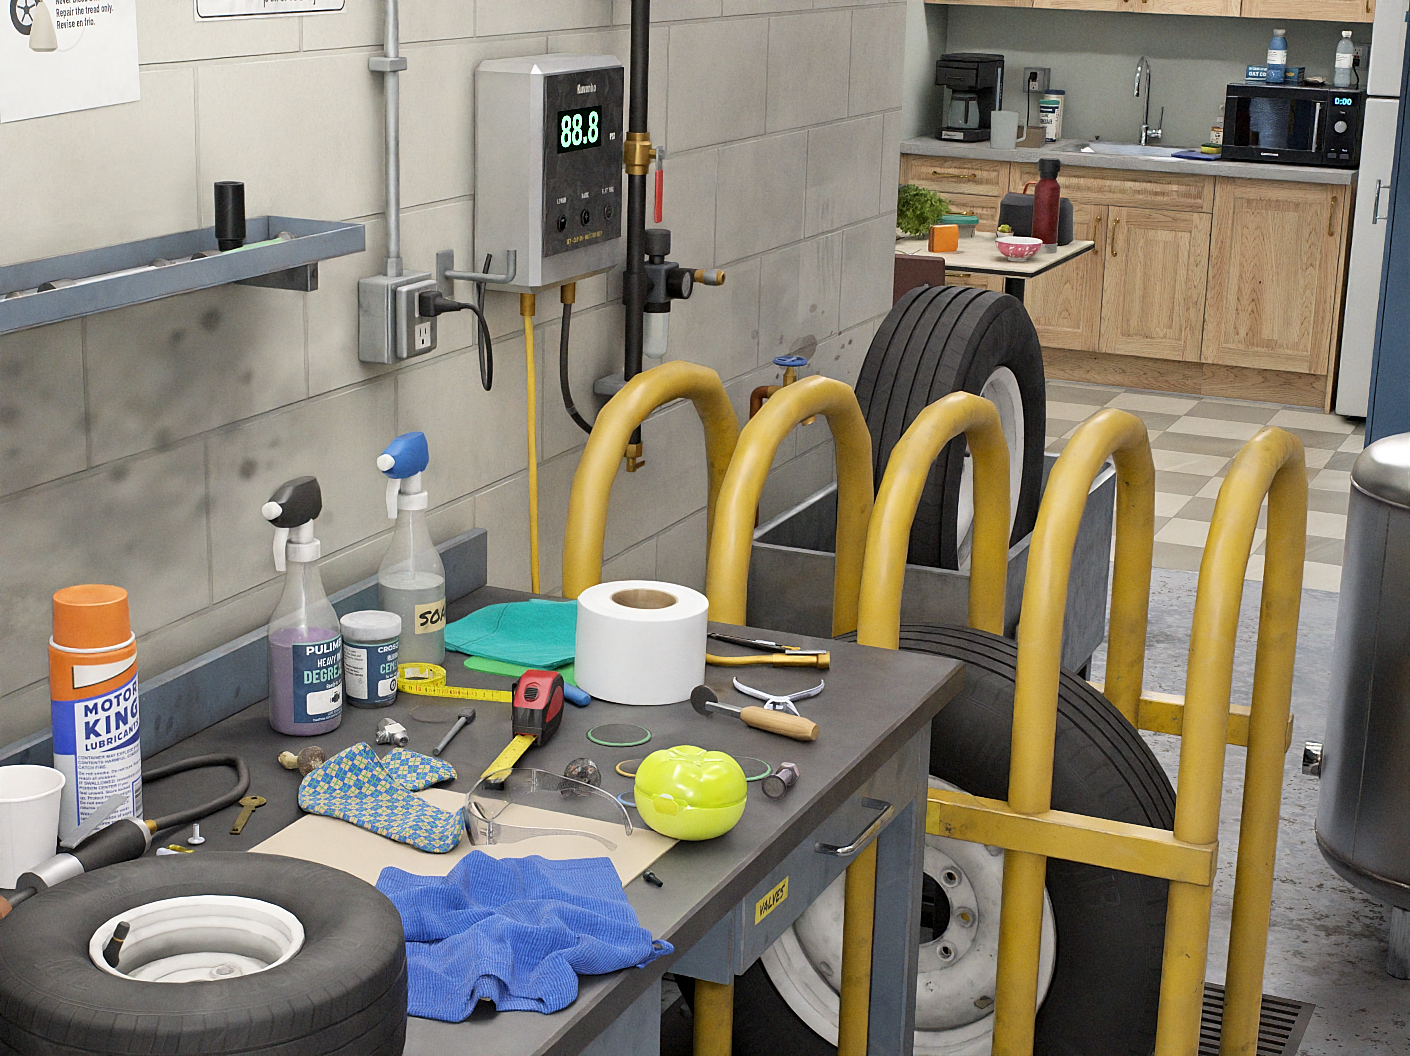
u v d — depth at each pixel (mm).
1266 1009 4003
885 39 4480
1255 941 3492
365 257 2852
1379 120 8310
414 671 2788
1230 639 2891
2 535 2299
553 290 3328
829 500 4219
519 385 3269
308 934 1842
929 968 3410
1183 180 8804
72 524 2397
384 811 2348
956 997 3377
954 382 3879
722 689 2779
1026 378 4252
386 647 2663
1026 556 3950
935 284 6854
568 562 3230
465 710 2646
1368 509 4012
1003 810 3045
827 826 2578
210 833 2313
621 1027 2112
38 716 2386
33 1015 1701
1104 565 4504
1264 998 4032
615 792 2449
